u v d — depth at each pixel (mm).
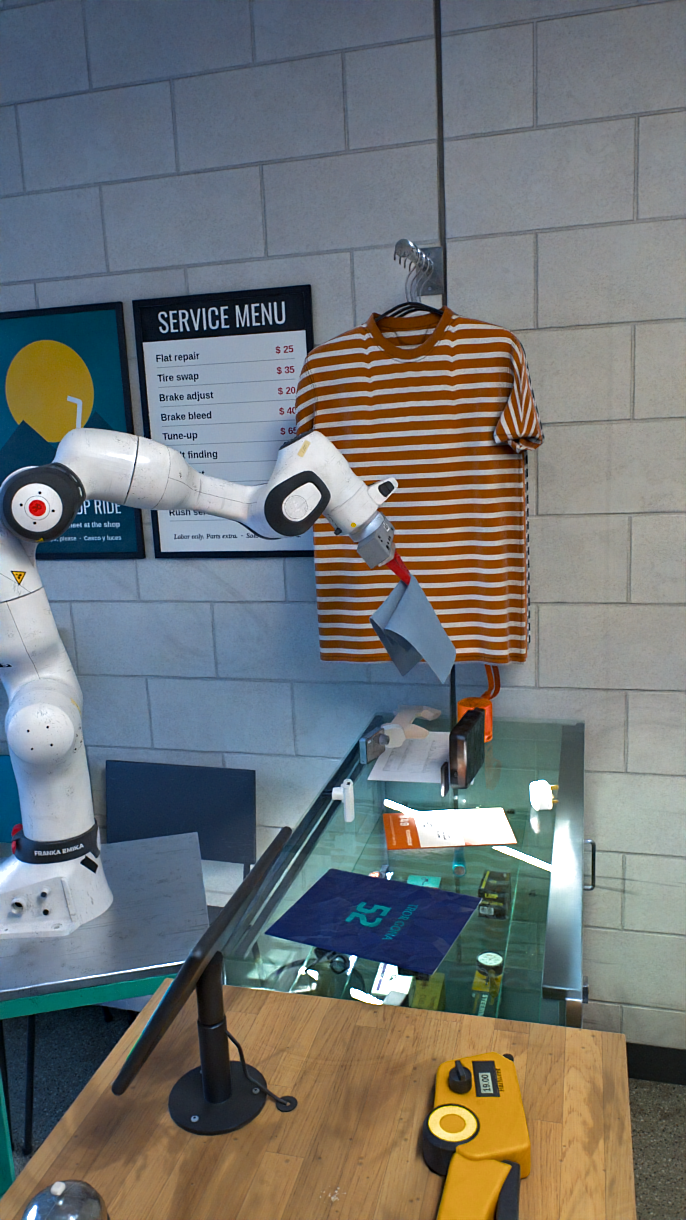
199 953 815
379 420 1821
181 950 1350
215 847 2336
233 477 2221
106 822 2429
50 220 2211
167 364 2204
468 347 1745
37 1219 812
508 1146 875
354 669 2252
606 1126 943
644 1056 2265
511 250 1957
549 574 2081
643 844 2157
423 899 1347
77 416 2294
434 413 1781
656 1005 2233
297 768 2350
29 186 2206
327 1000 1171
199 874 1580
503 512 1810
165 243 2149
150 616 2367
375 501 1518
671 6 1789
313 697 2296
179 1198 879
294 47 1984
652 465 1975
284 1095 1008
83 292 2228
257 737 2360
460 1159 868
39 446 2339
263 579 2264
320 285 2077
